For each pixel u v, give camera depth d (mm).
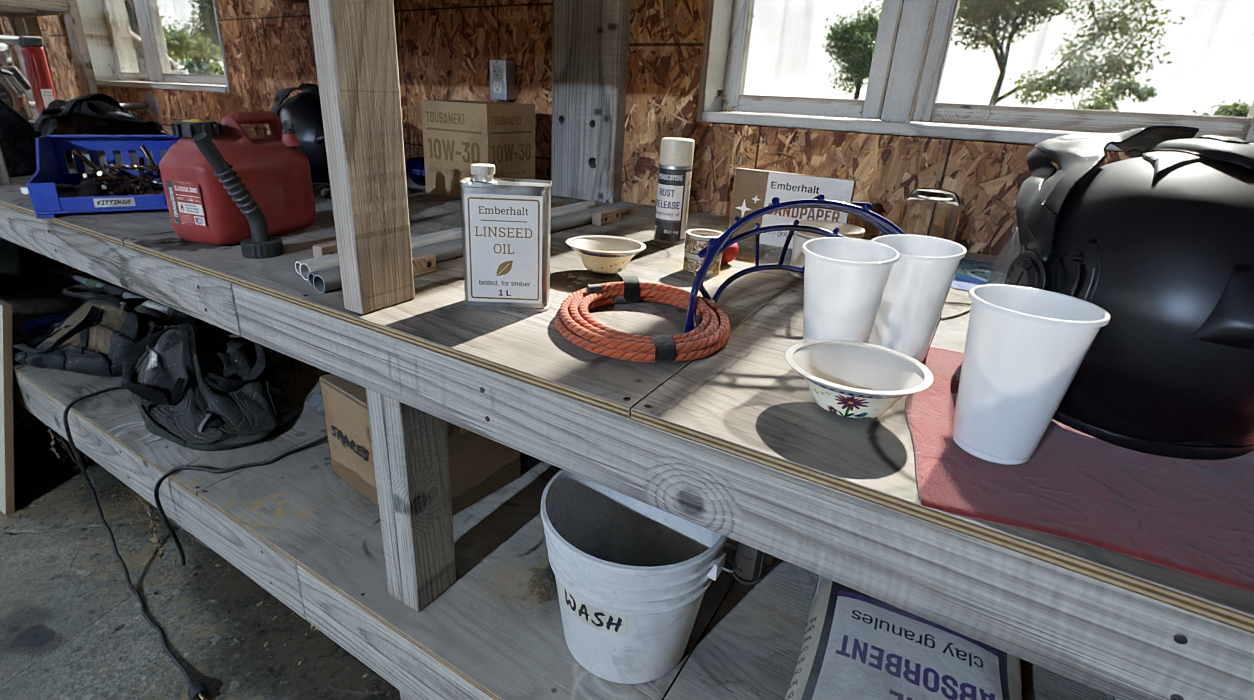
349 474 1326
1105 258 504
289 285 889
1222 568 404
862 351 622
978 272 1123
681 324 802
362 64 699
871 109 1414
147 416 1424
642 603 824
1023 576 437
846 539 504
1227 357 452
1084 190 551
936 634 888
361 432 1233
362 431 1228
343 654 1481
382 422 913
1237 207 460
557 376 641
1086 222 528
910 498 467
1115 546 421
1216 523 451
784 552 540
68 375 1777
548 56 1706
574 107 1641
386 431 916
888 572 493
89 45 3145
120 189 1305
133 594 1626
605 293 845
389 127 750
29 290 2451
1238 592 387
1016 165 1210
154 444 1462
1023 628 448
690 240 1011
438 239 1102
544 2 1663
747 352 723
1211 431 501
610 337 695
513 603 1055
